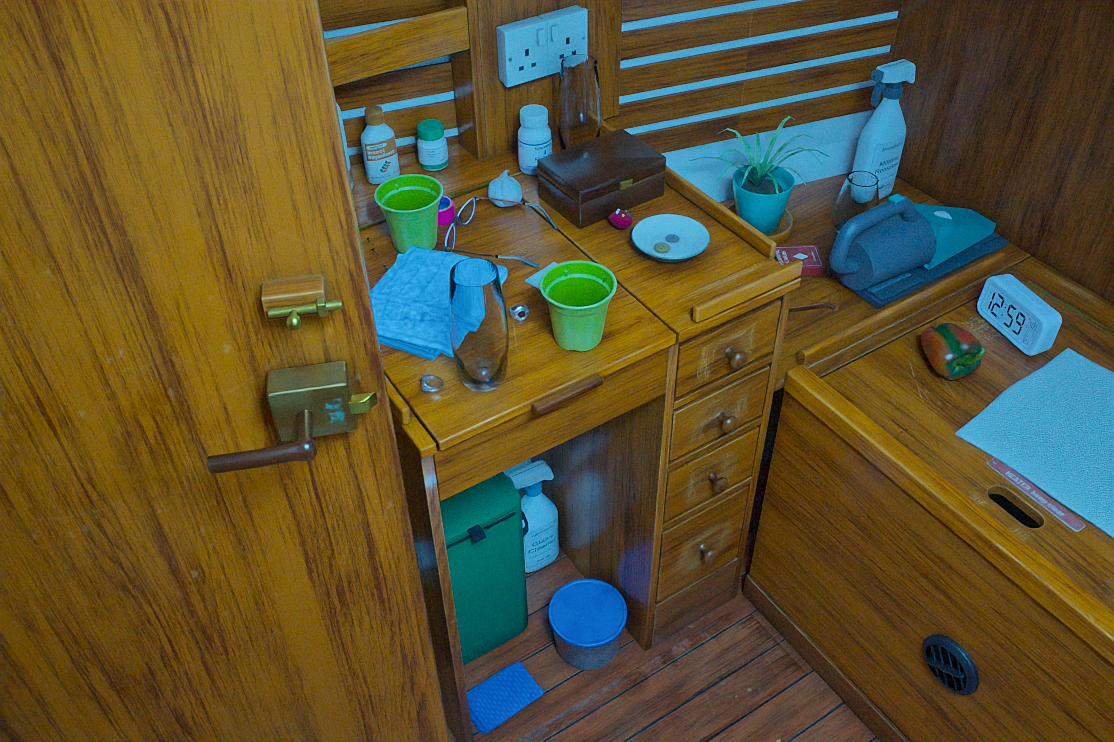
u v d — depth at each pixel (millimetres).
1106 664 1183
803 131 1893
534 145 1520
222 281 793
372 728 1285
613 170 1446
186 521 966
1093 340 1574
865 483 1446
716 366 1388
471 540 1567
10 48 645
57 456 881
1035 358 1544
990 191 1771
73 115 682
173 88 682
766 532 1736
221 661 1128
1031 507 1327
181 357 835
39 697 1107
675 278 1360
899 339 1581
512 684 1737
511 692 1726
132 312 796
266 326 830
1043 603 1225
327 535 1019
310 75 695
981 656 1372
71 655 1069
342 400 856
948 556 1351
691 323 1289
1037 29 1578
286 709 1218
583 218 1439
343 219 776
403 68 1528
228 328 824
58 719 1142
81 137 693
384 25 1475
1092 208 1615
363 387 895
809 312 1634
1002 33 1633
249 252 780
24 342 795
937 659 1457
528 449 1258
